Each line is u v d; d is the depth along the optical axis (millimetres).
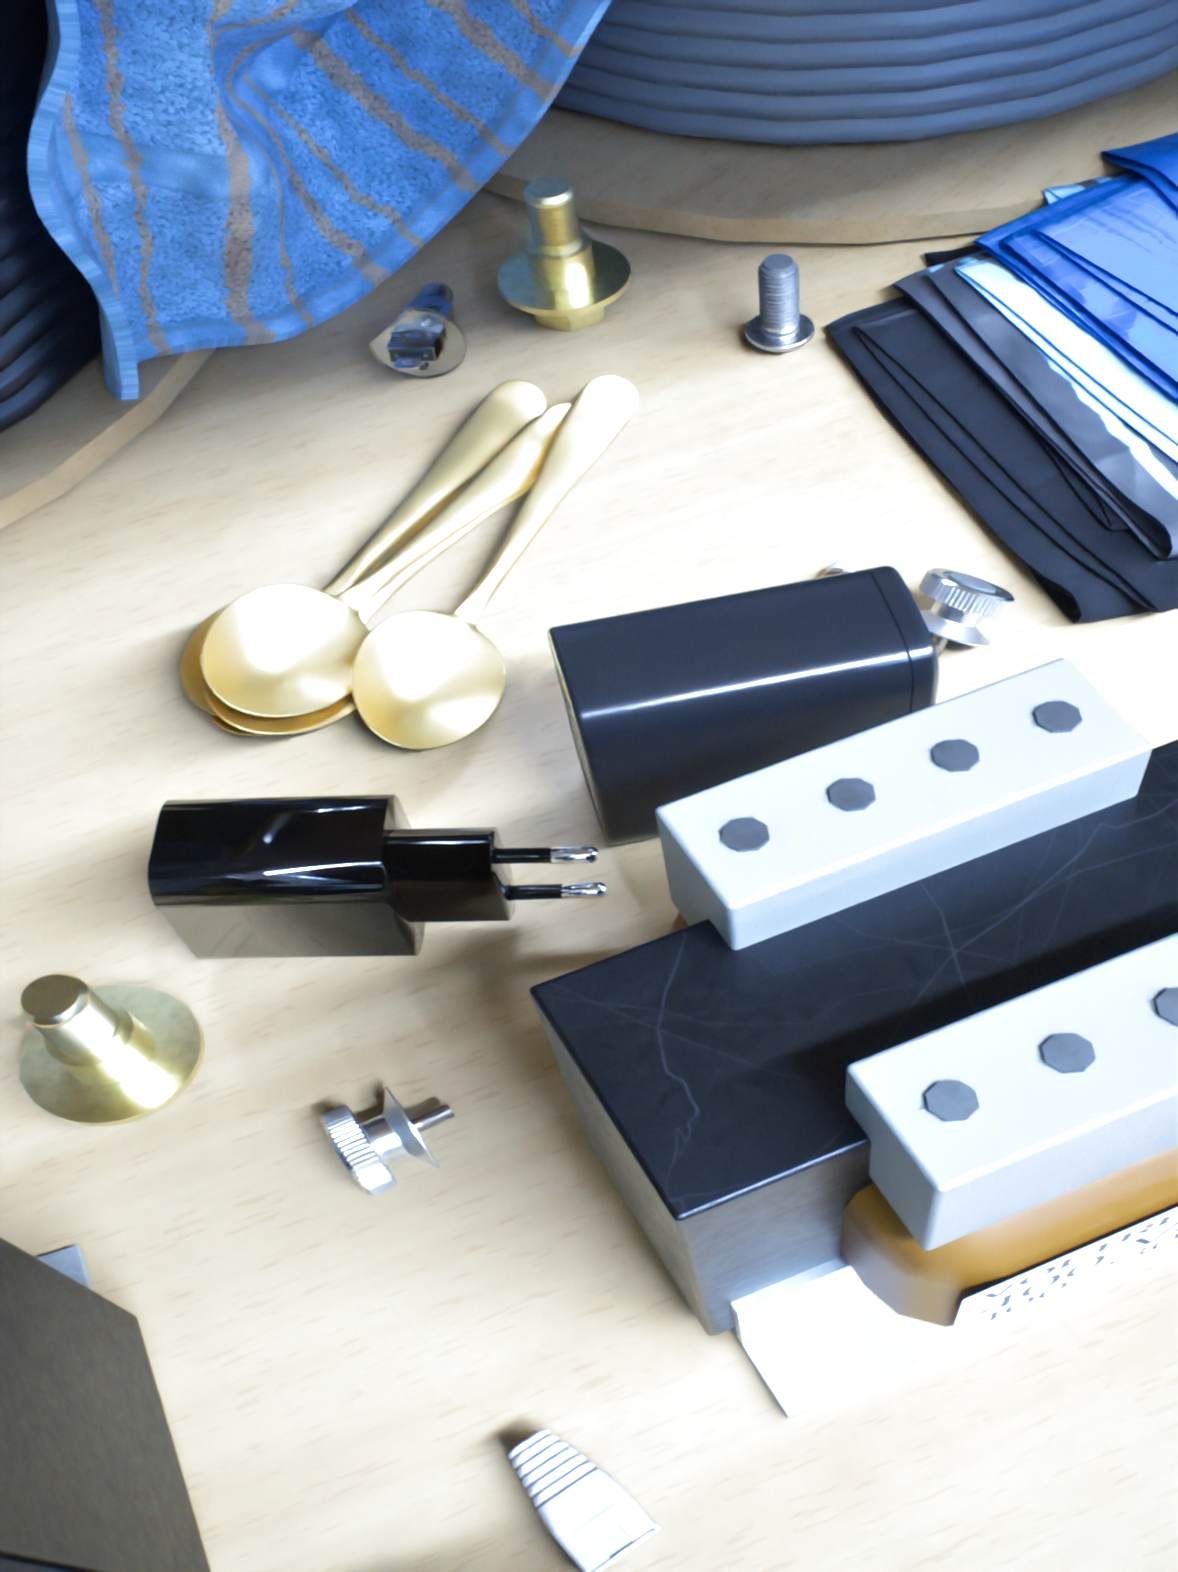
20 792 403
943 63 474
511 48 455
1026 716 259
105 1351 287
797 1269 286
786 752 352
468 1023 359
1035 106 491
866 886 256
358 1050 357
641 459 451
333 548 441
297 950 360
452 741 394
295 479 457
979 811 250
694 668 334
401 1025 360
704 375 468
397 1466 308
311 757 403
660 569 428
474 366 478
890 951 255
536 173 508
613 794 354
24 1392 242
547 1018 253
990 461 434
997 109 490
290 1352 322
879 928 257
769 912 250
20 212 423
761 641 337
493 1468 307
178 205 446
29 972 374
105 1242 337
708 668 334
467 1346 320
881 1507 298
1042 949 253
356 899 337
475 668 410
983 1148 220
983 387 448
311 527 446
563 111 525
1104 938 253
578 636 341
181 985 369
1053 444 431
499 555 422
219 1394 318
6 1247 263
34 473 449
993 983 250
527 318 488
